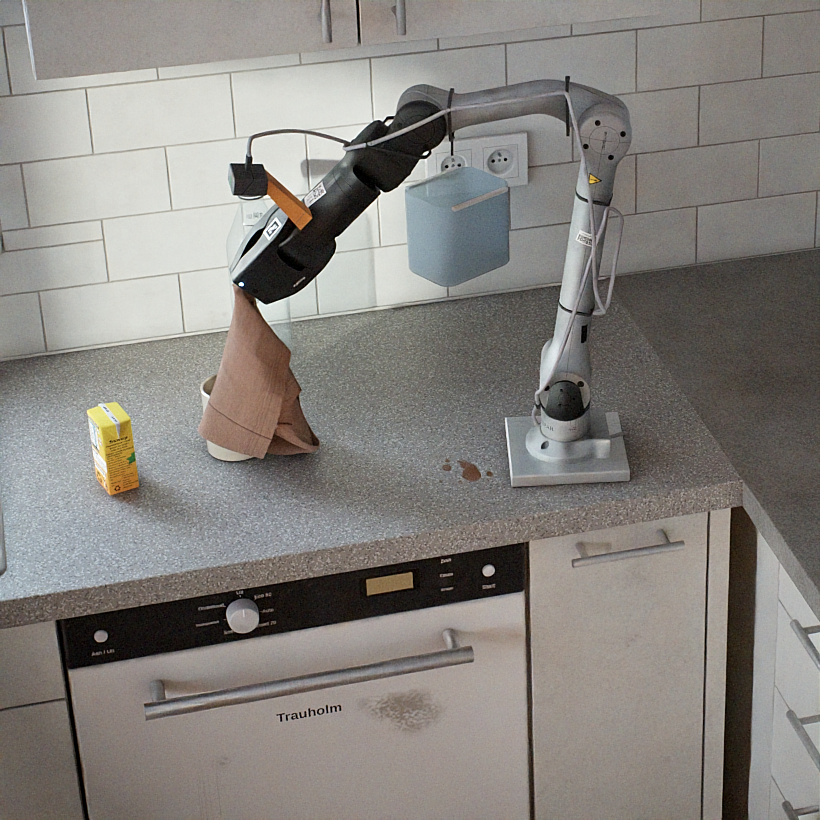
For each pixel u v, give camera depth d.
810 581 2.514
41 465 2.766
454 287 3.185
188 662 2.647
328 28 2.555
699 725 2.929
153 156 2.960
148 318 3.065
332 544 2.591
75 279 3.007
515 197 3.148
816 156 3.263
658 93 3.139
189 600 2.603
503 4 2.652
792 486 2.702
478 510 2.658
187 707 2.603
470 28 2.654
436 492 2.697
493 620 2.752
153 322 3.070
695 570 2.809
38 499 2.691
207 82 2.935
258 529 2.623
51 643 2.579
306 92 2.983
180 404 2.908
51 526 2.634
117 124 2.925
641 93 3.132
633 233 3.231
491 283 3.199
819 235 3.327
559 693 2.835
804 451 2.780
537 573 2.739
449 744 2.820
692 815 2.998
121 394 2.935
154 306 3.060
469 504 2.671
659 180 3.204
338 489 2.706
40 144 2.907
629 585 2.789
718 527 2.789
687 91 3.151
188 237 3.028
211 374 2.984
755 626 2.902
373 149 2.553
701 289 3.212
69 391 2.944
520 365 3.000
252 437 2.699
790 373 2.971
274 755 2.747
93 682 2.621
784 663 2.801
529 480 2.703
